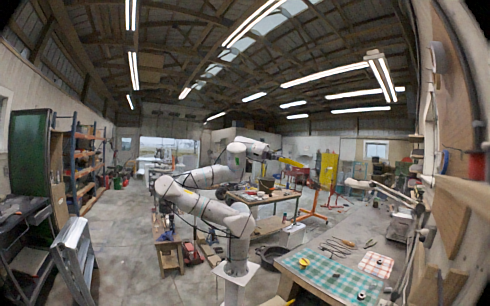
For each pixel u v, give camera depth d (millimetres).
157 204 3609
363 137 5268
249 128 8169
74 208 1852
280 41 4232
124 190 4243
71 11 856
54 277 605
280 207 4217
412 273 372
